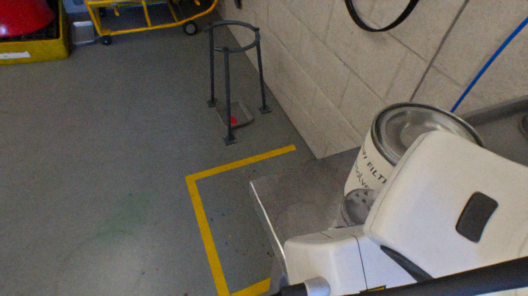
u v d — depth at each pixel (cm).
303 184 42.1
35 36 206.6
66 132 169.3
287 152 164.6
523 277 8.3
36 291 115.5
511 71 64.9
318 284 17.6
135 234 130.5
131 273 119.7
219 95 196.0
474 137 31.4
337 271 17.5
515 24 63.0
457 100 71.3
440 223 13.0
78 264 121.6
